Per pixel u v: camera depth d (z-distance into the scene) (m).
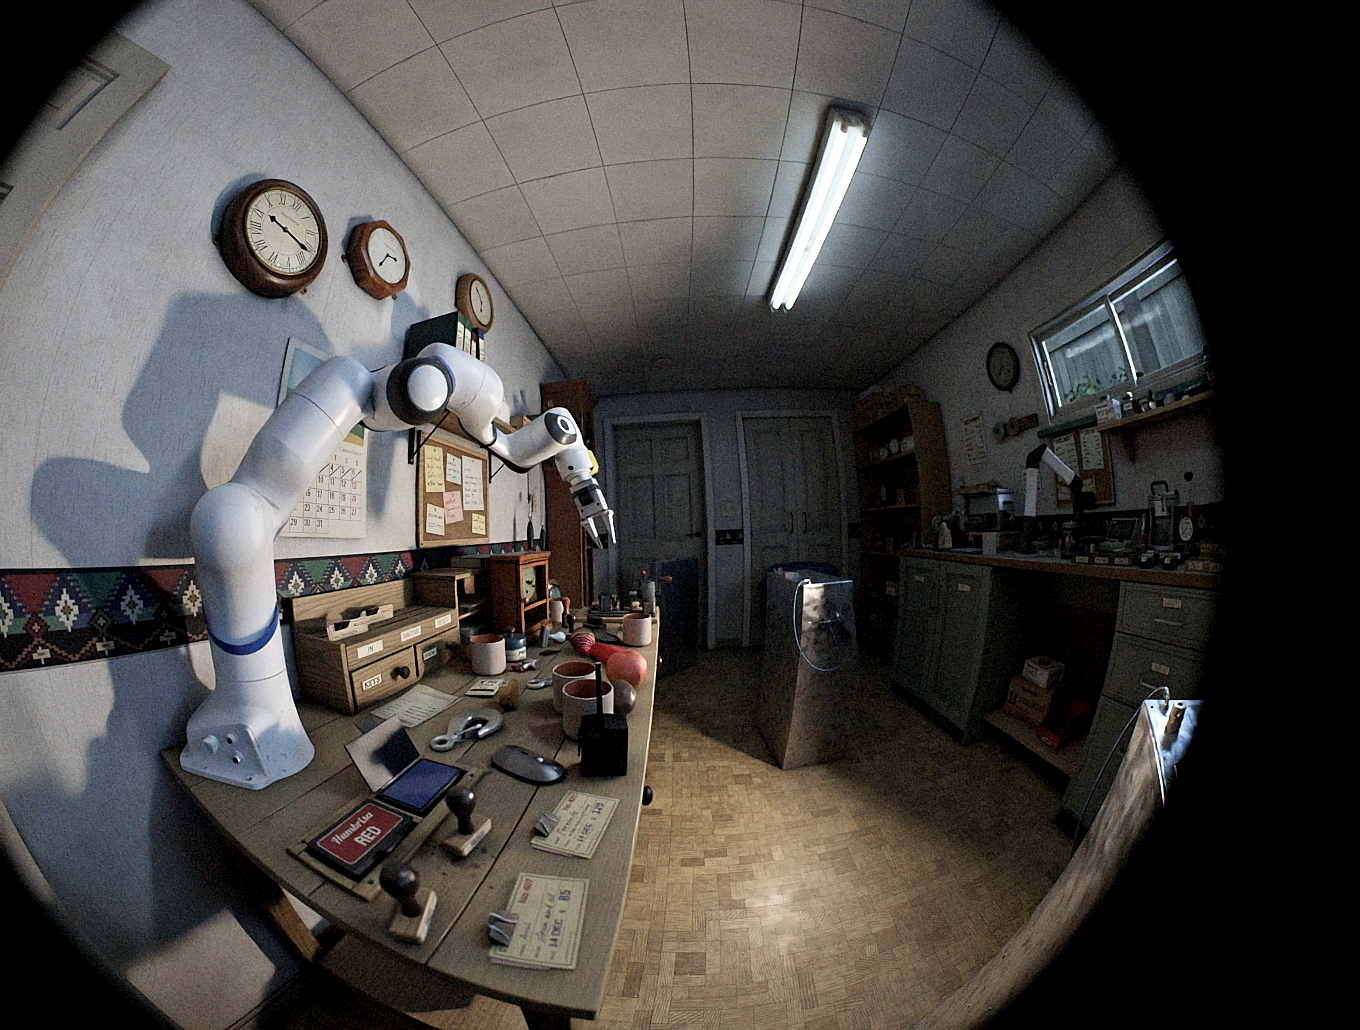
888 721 1.290
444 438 1.190
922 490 1.707
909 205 0.728
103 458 0.243
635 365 2.651
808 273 1.367
